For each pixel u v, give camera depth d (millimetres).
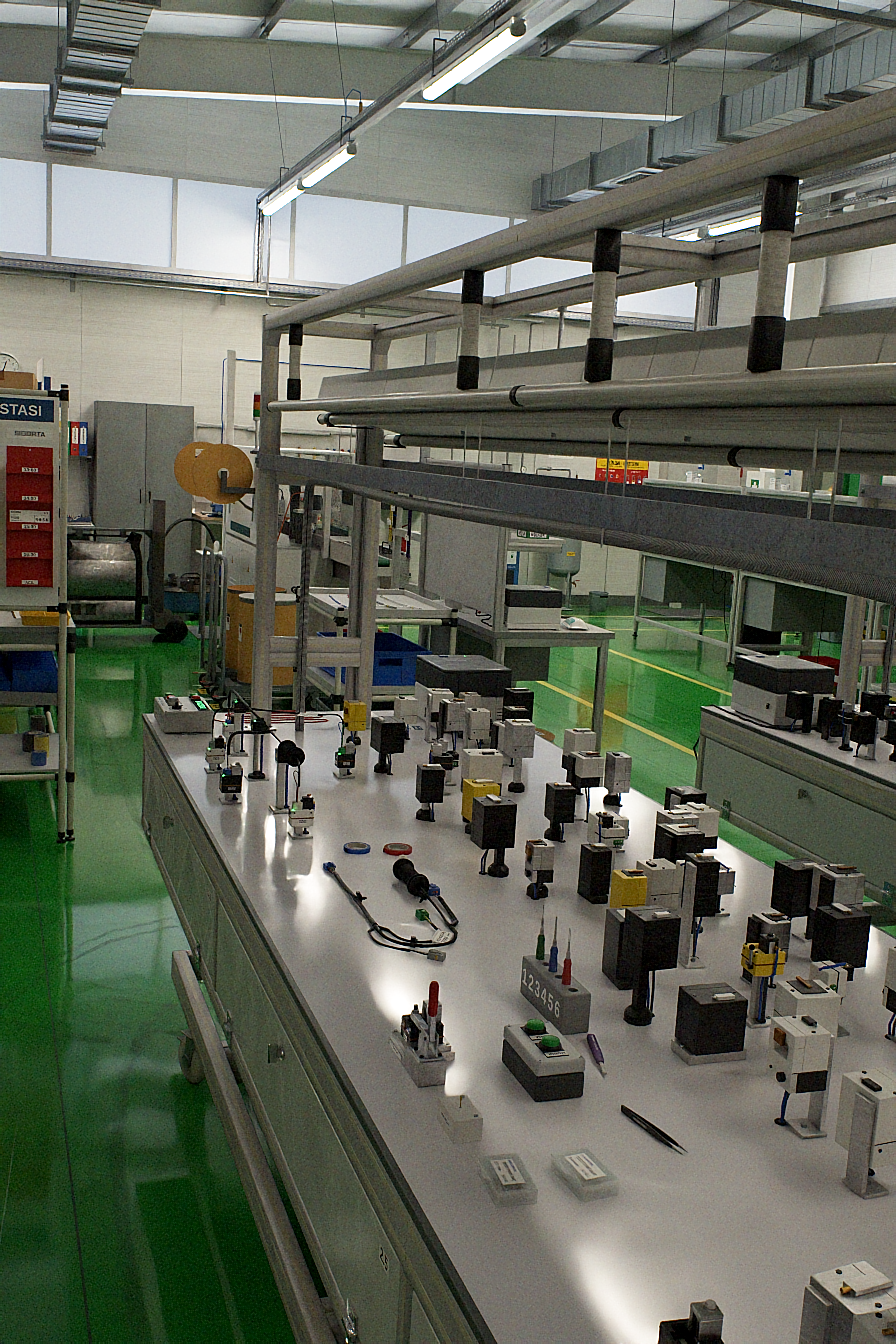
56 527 5266
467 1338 1277
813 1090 1615
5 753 5712
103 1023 3860
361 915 2299
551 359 2122
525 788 3224
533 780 3307
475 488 2001
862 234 1607
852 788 3664
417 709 3984
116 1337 2532
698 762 4452
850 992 2082
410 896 2409
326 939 2180
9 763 5549
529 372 2197
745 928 2341
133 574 10737
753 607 10939
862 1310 1083
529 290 2583
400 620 5930
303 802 2718
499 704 3826
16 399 5132
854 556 1133
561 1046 1705
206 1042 3268
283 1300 2417
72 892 4926
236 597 8709
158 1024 3873
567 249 1859
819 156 1187
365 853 2644
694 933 2173
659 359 1777
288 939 2170
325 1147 1811
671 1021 1937
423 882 2405
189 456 10113
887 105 1098
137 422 12804
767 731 4075
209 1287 2695
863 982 2125
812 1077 1611
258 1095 2255
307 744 3558
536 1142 1577
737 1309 1287
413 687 6039
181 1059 3553
